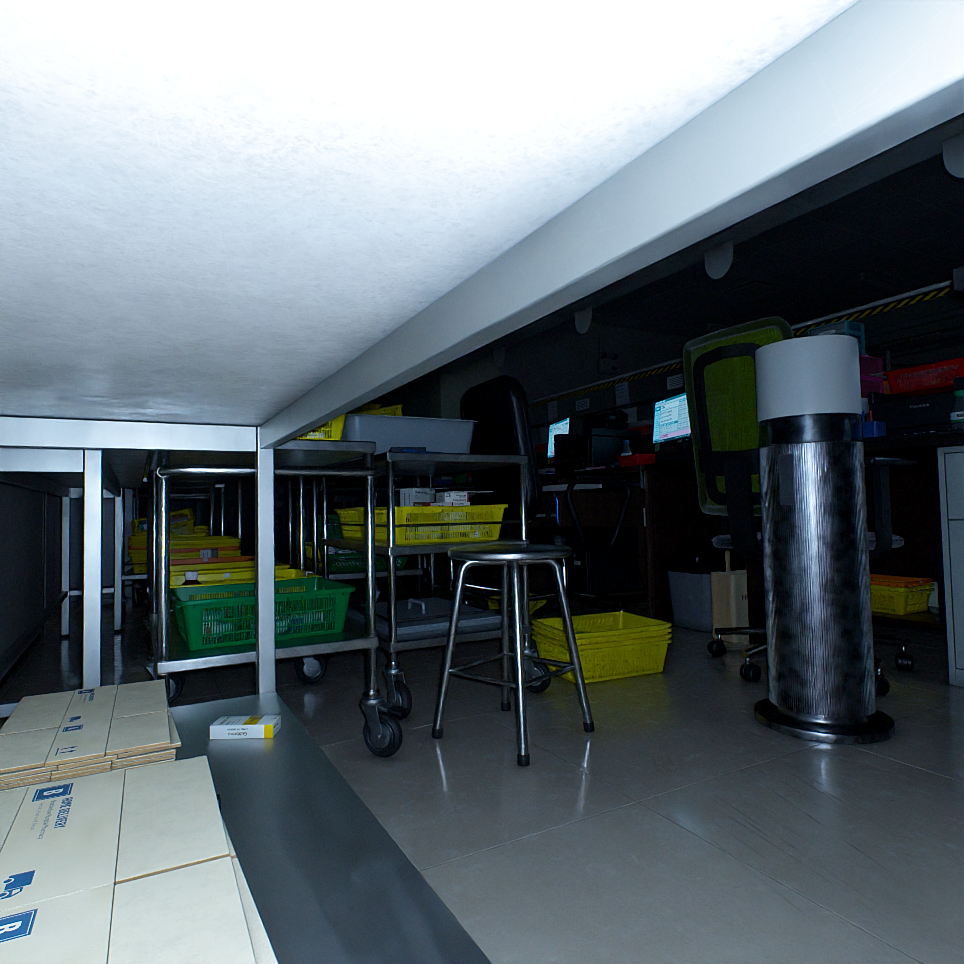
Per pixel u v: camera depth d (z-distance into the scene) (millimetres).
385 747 1422
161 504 1258
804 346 1538
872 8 204
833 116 215
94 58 230
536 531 2920
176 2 205
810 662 1514
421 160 302
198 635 1337
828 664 1503
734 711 1696
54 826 582
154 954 410
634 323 8697
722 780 1275
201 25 215
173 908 458
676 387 4359
